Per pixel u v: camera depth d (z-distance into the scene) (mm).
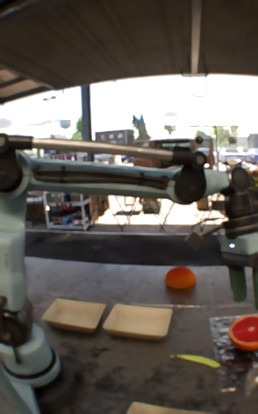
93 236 4156
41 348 351
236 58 1204
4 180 272
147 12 773
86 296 790
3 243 301
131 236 4070
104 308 655
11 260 311
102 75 1553
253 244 339
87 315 679
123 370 465
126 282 879
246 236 343
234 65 1321
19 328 319
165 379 430
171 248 3473
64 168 300
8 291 312
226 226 379
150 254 3316
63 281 893
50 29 831
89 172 310
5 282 309
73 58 1204
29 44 930
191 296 757
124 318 663
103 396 386
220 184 367
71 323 640
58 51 1079
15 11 638
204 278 864
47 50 1041
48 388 355
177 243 3644
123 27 900
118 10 749
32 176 298
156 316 644
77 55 1169
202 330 585
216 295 745
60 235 4268
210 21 817
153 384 418
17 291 323
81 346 546
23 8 631
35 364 335
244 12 693
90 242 3877
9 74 6717
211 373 429
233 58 1211
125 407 357
